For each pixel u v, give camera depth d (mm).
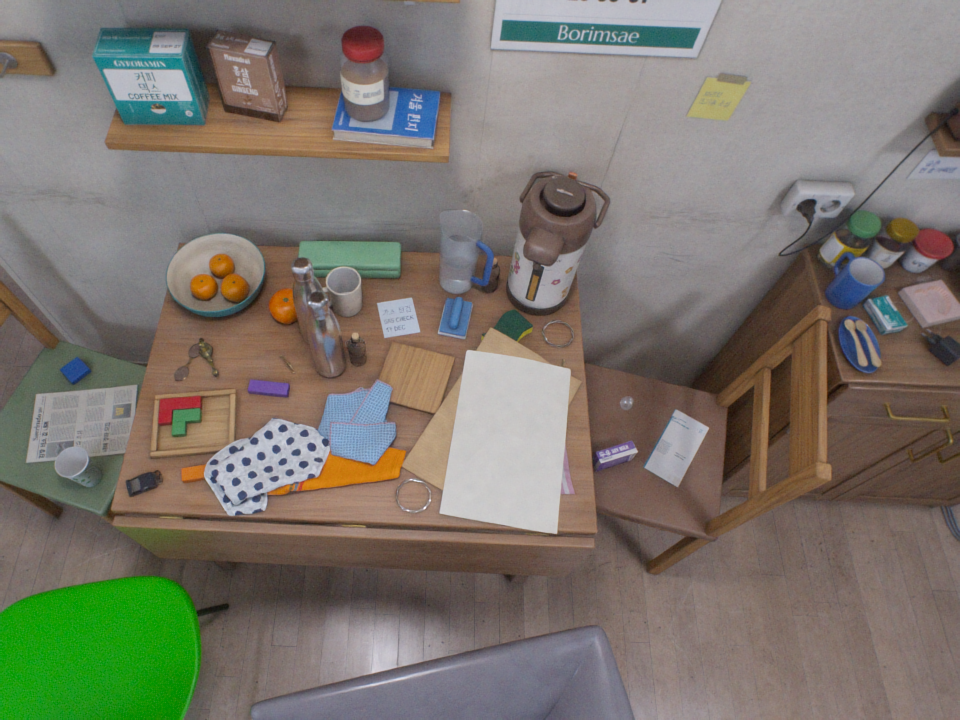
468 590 1981
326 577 1992
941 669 1901
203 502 1329
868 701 1861
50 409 1731
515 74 1199
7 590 1962
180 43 1083
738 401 1866
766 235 1550
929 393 1404
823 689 1873
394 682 1191
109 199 1536
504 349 1461
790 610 1967
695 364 2096
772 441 1679
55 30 1161
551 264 1286
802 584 2002
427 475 1356
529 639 1240
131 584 1531
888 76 1172
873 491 1967
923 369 1407
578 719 1199
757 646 1921
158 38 1088
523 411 1421
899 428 1575
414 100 1195
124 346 2148
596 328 1937
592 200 1295
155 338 1496
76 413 1728
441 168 1410
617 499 1649
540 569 1514
